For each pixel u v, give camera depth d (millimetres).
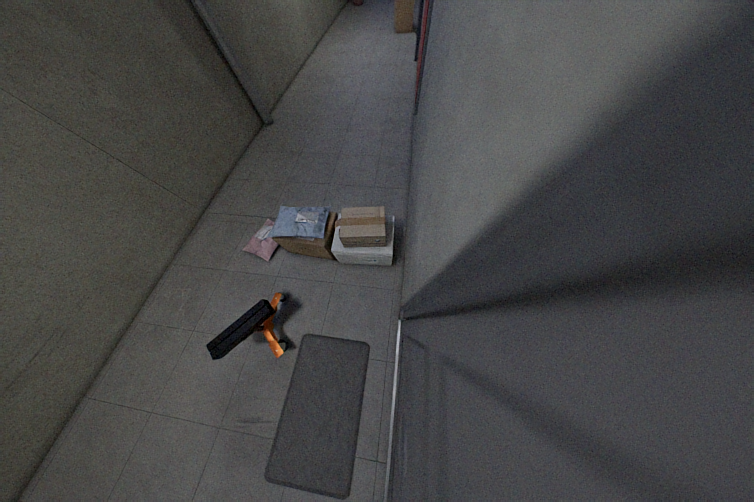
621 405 57
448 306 191
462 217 203
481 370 140
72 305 780
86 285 811
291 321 935
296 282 1025
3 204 615
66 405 789
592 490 61
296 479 681
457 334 193
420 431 300
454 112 279
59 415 773
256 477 692
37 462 729
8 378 655
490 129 156
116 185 867
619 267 52
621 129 52
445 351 224
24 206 652
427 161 518
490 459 117
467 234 184
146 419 787
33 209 670
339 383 806
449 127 301
